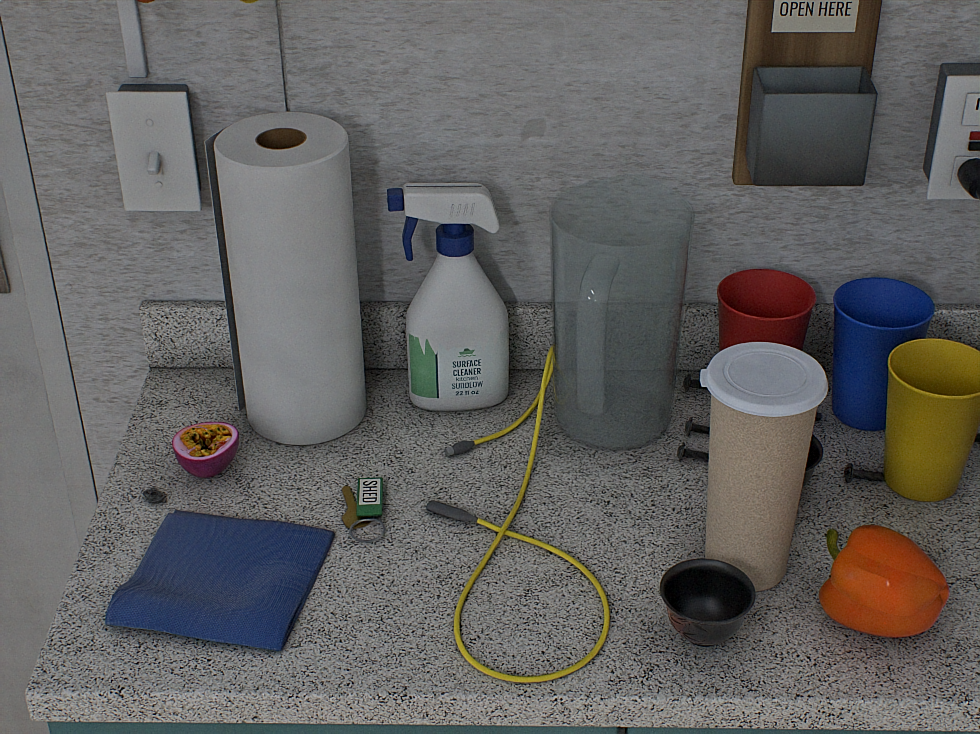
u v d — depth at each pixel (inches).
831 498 50.67
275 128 49.72
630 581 47.29
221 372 57.39
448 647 44.92
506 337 53.93
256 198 47.94
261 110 52.28
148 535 49.38
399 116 52.29
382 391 56.22
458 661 44.43
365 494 50.48
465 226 51.57
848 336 51.87
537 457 52.72
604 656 44.55
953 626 45.50
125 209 53.04
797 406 42.42
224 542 48.61
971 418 48.24
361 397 54.15
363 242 55.14
